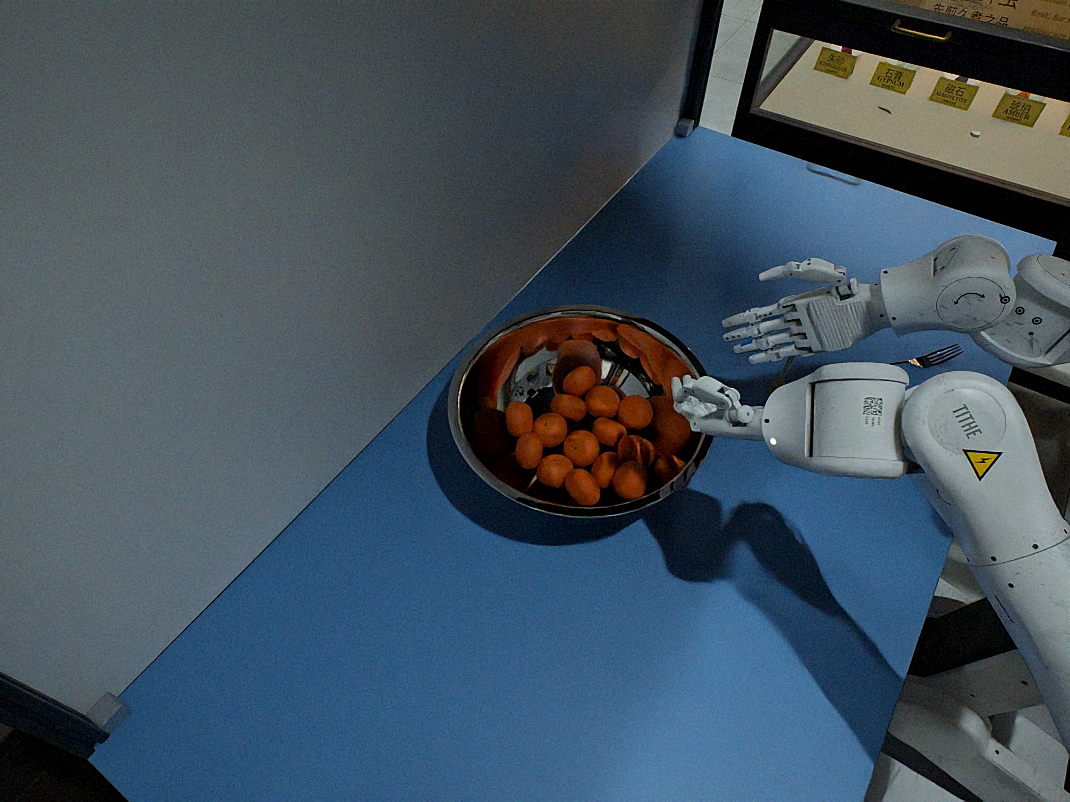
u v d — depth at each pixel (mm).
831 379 607
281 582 913
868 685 828
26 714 691
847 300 806
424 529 958
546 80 1010
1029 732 1182
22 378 560
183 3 535
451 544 943
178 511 773
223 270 678
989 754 1033
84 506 666
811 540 943
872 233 1331
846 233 1332
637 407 1011
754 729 800
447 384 1114
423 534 953
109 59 509
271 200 688
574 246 1317
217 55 576
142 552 756
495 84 911
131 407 659
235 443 801
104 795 1073
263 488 881
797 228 1343
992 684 964
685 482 855
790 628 870
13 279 521
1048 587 538
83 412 620
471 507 978
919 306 747
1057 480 1931
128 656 812
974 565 580
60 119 500
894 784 1147
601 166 1299
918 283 747
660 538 946
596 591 901
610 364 1073
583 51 1061
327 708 817
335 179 748
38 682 716
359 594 902
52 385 584
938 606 1138
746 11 3683
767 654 851
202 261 653
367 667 845
